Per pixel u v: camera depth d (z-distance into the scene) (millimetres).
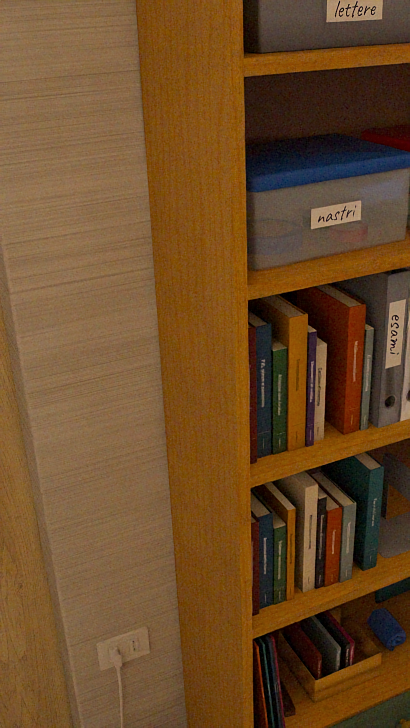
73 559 1557
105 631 1670
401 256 1183
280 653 1751
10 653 1769
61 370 1382
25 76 1163
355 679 1665
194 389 1308
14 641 1760
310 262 1164
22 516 1638
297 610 1412
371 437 1316
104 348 1402
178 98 1105
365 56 1023
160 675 1797
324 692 1635
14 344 1363
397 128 1363
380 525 1617
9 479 1590
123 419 1478
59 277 1312
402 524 1617
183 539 1558
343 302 1249
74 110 1214
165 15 1083
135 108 1255
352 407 1308
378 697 1646
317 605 1422
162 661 1781
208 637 1550
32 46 1151
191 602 1606
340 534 1421
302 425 1276
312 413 1271
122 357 1425
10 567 1676
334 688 1645
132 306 1393
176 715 1877
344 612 1786
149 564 1648
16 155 1204
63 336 1358
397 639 1744
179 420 1416
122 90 1234
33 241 1269
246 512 1251
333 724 1599
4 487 1592
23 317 1313
